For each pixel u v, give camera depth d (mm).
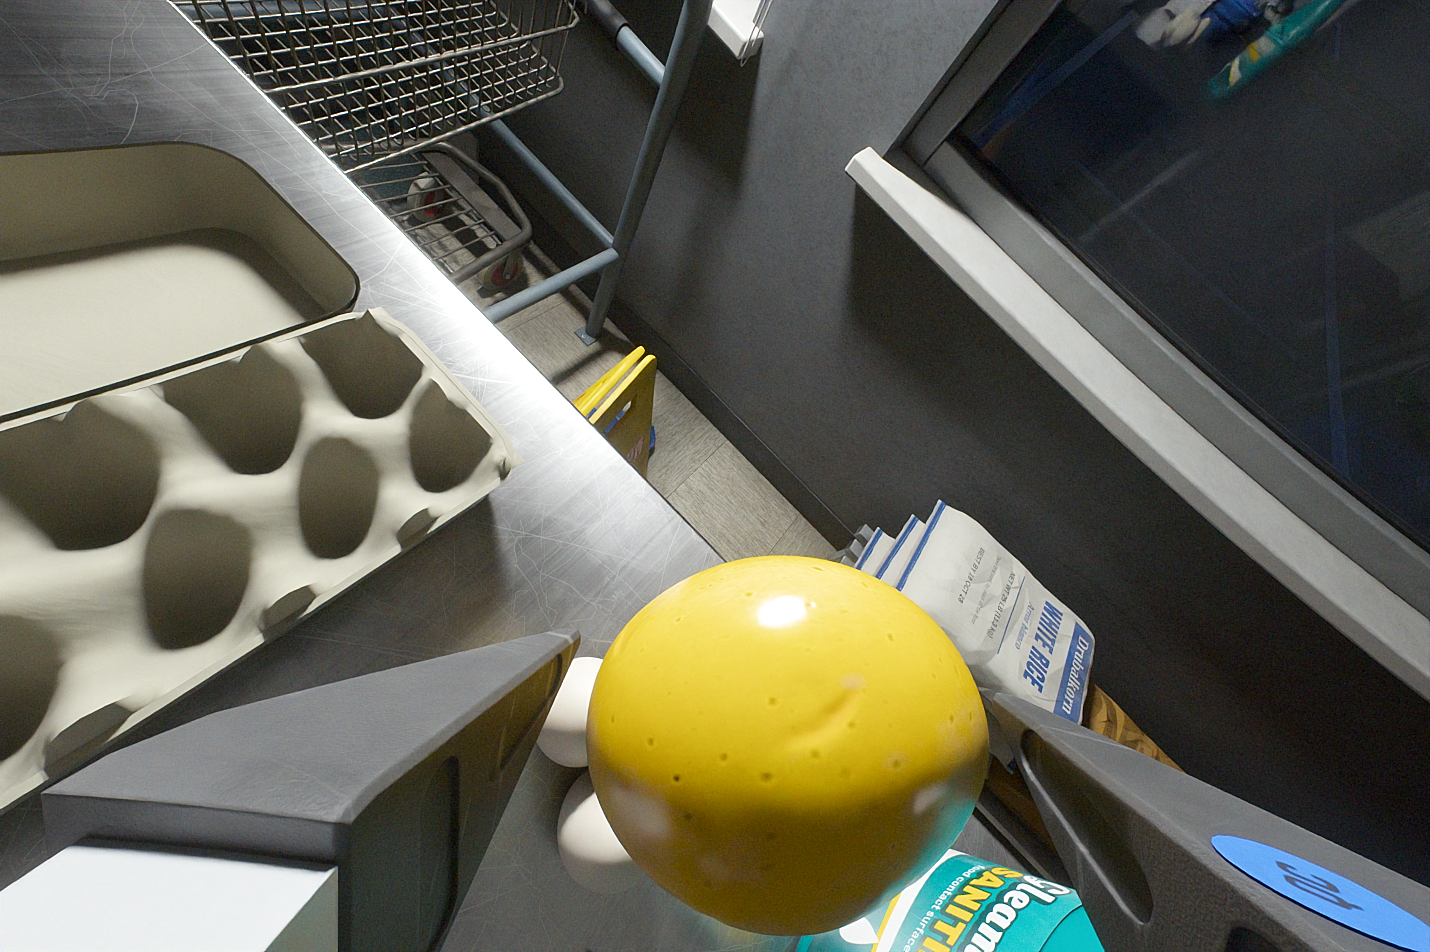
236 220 271
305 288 269
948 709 81
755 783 73
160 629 195
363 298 284
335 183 306
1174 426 839
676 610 93
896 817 75
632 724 83
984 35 746
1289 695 962
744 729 75
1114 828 66
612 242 1171
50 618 171
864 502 1299
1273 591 872
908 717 77
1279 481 840
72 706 160
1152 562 953
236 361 214
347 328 241
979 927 196
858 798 73
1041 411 909
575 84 1104
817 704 76
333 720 60
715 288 1188
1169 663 1057
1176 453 806
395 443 236
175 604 200
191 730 56
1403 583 840
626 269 1332
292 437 231
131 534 203
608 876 182
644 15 935
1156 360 833
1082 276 825
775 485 1470
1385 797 982
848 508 1348
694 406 1483
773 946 237
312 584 191
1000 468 1018
